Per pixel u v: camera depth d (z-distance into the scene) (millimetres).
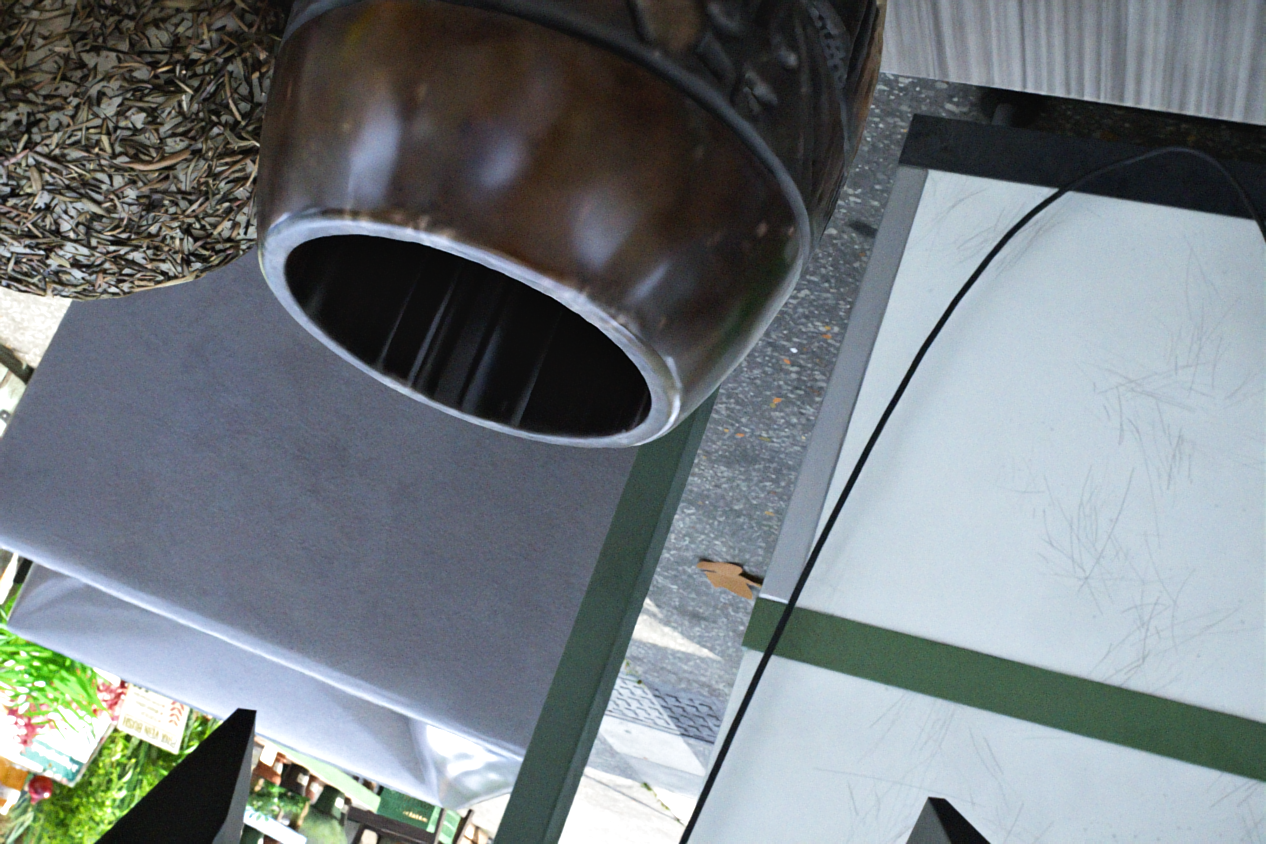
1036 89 318
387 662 1696
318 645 1683
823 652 1334
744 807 1291
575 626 1343
